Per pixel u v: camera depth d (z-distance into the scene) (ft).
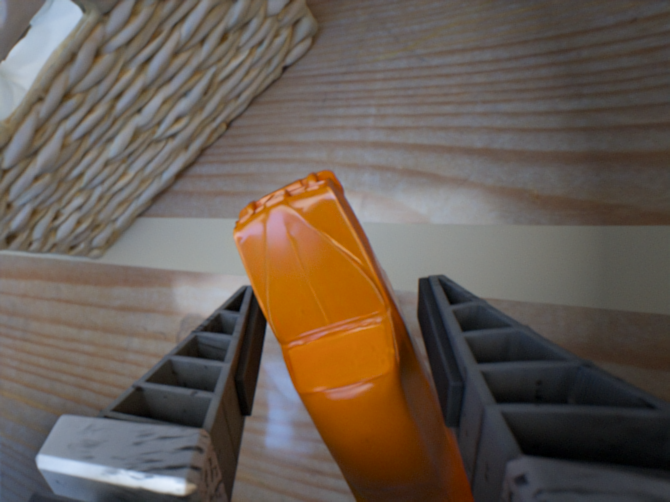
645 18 0.616
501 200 0.684
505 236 0.676
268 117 0.958
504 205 0.681
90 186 0.950
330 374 0.276
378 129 0.813
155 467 0.207
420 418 0.263
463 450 0.225
